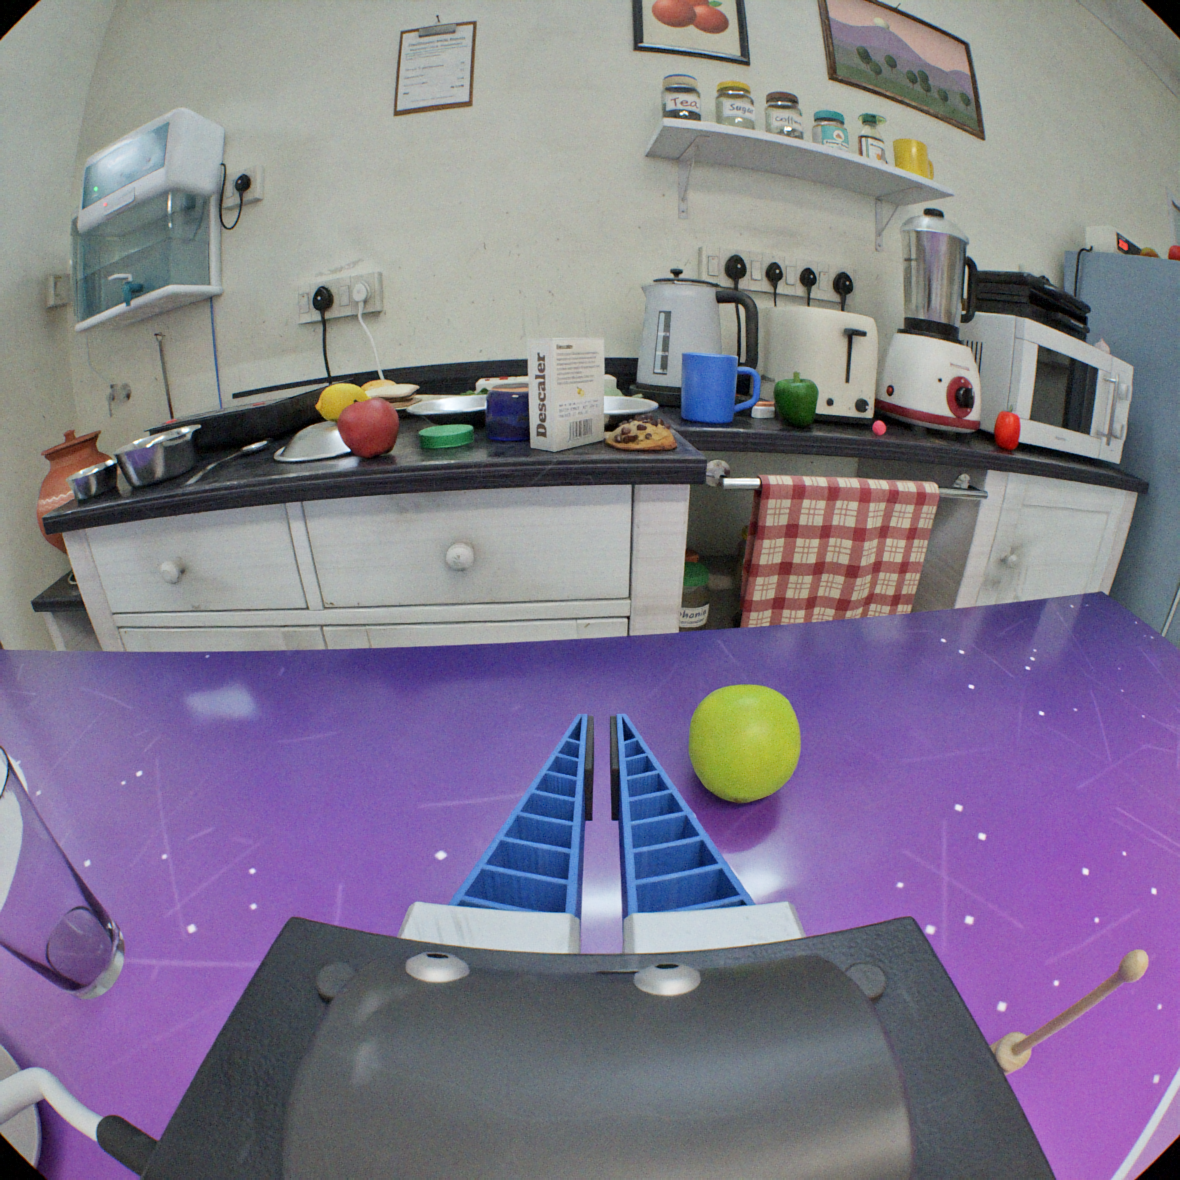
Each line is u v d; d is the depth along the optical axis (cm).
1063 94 62.7
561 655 44.8
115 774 27.8
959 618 49.1
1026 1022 13.4
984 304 82.7
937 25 60.7
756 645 45.8
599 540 58.7
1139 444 79.3
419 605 61.3
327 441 56.9
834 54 70.5
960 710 36.0
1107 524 81.6
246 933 20.0
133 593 56.4
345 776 31.5
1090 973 14.0
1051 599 52.6
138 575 55.3
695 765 29.5
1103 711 32.8
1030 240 90.9
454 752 34.2
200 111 65.0
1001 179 83.3
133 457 49.5
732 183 89.2
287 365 99.7
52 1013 10.3
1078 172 76.9
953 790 28.8
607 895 24.7
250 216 82.3
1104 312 80.2
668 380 84.5
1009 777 28.8
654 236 94.6
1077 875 20.1
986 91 69.7
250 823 26.8
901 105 76.6
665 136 73.6
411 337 100.6
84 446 75.6
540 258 95.5
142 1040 12.2
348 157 79.9
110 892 19.3
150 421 99.7
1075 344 69.2
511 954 5.7
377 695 39.4
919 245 69.1
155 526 52.7
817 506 67.8
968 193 86.7
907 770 31.1
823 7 62.8
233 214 81.1
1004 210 87.7
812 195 90.2
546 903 9.0
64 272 74.3
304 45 62.5
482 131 81.0
